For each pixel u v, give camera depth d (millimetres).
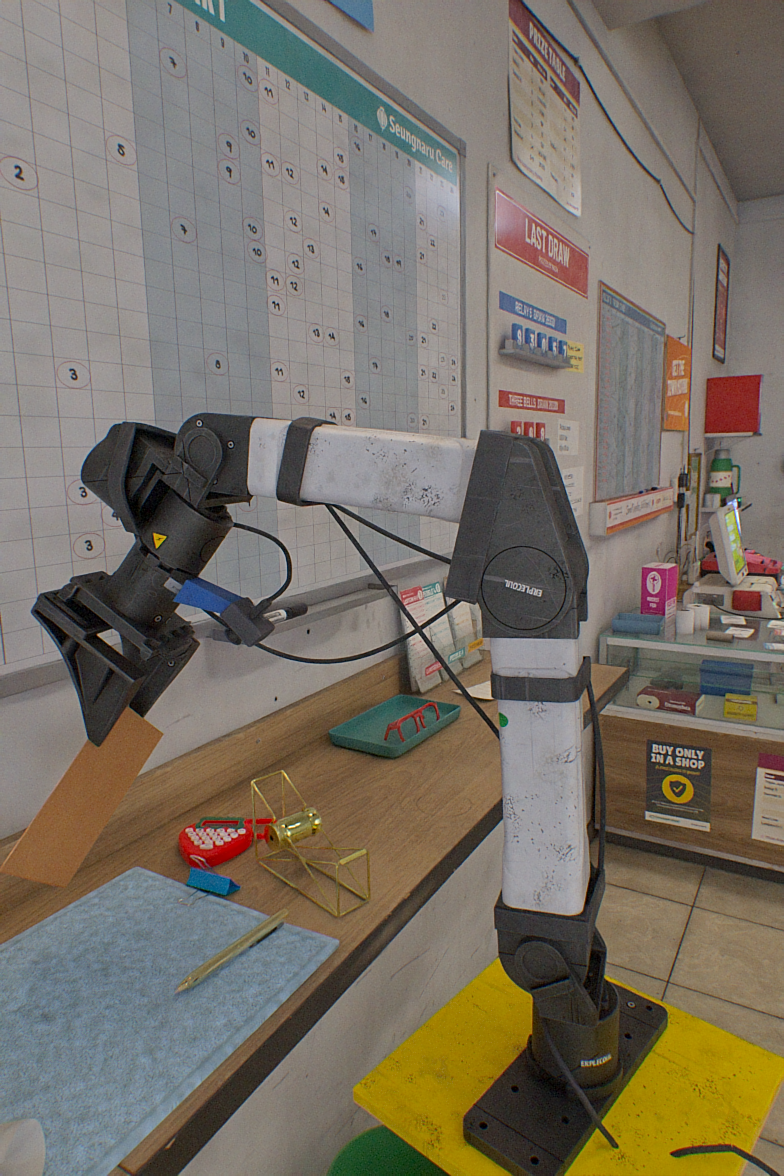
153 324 881
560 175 2057
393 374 1351
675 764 2598
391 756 1131
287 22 1045
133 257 850
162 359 896
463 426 1604
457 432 1589
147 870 842
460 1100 551
